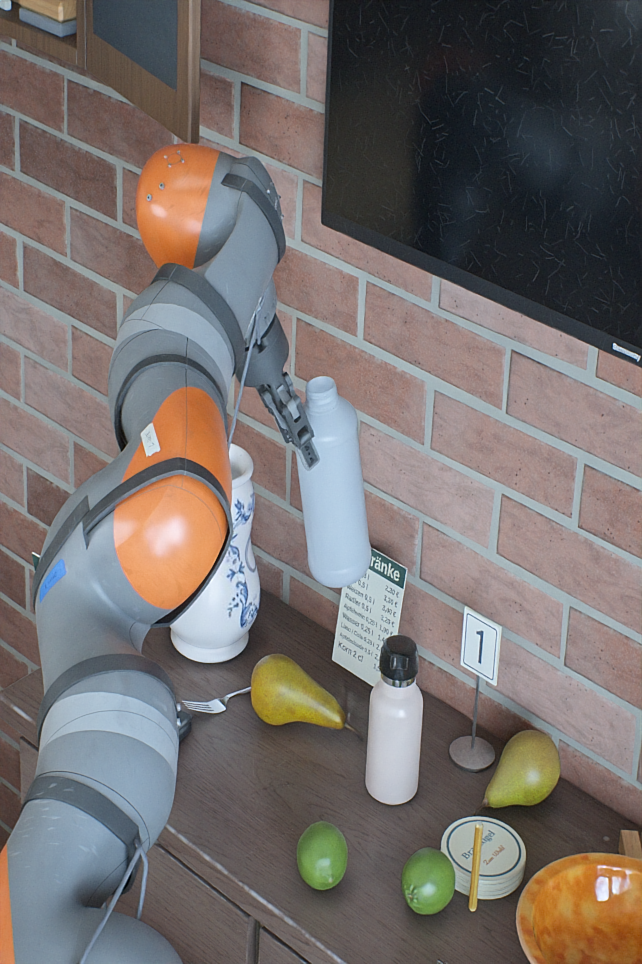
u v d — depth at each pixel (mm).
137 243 2667
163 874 2264
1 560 3141
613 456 2148
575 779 2321
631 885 2104
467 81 2069
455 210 2130
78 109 2686
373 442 2427
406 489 2405
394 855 2186
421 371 2336
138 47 2362
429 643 2448
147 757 1633
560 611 2270
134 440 1784
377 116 2179
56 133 2741
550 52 1979
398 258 2214
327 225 2284
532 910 2037
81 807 1588
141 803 1623
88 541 1747
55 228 2797
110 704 1639
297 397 2138
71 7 2560
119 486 1742
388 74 2150
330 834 2109
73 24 2571
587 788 2311
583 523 2205
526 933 2002
